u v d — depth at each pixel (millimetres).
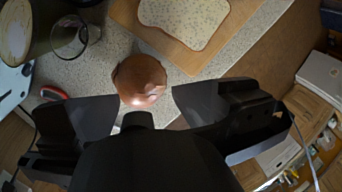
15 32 51
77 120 56
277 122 62
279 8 168
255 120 52
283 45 1181
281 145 1261
